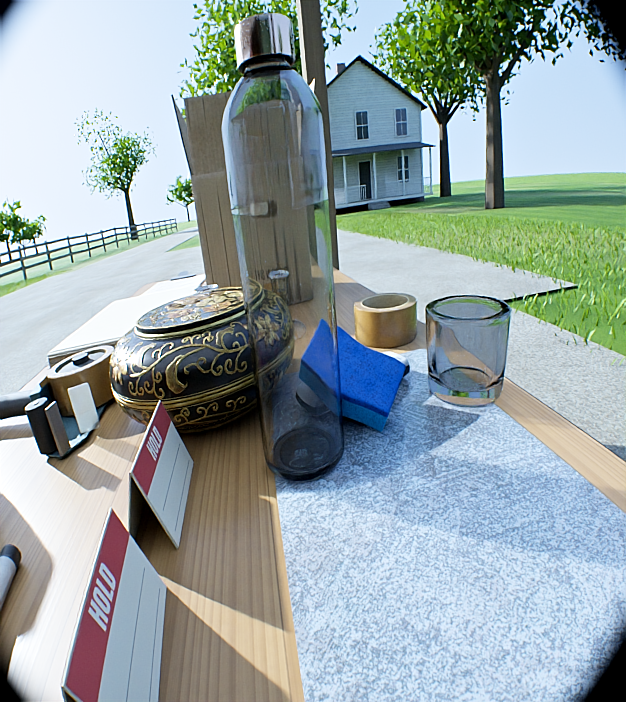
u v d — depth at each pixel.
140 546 0.266
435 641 0.177
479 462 0.292
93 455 0.386
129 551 0.207
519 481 0.265
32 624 0.207
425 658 0.170
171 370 0.341
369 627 0.190
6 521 0.298
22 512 0.309
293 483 0.303
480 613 0.185
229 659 0.187
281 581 0.228
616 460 0.265
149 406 0.350
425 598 0.199
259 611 0.211
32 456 0.396
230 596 0.222
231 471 0.335
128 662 0.162
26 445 0.420
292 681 0.174
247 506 0.292
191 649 0.194
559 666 0.149
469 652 0.168
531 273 4.029
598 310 2.597
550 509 0.236
